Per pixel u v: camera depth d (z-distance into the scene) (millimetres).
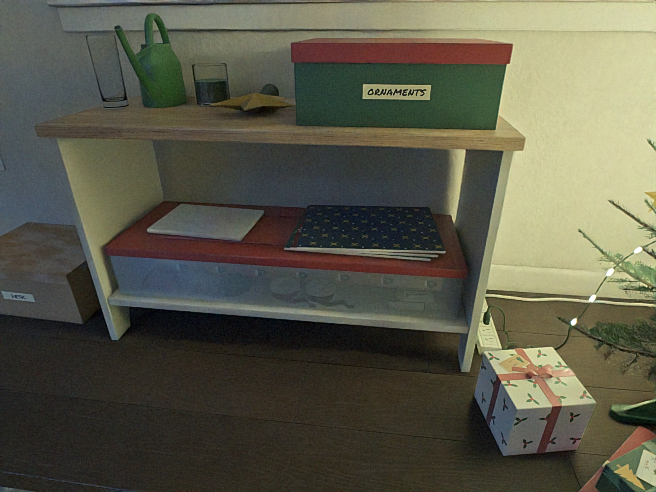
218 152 1223
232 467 780
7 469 774
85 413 889
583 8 937
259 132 775
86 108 1212
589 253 1217
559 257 1235
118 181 1060
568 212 1169
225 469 777
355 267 925
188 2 1027
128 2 1042
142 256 987
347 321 976
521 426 761
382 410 896
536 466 779
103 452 807
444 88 739
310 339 1099
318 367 1010
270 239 1022
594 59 990
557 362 838
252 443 826
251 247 986
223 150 1218
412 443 824
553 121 1065
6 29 1136
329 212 1112
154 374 989
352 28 1018
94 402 915
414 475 765
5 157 1323
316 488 744
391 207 1141
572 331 1123
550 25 961
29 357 1039
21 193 1378
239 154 1217
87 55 1141
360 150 1166
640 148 1067
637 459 605
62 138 865
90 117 887
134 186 1130
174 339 1100
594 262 1228
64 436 838
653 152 1068
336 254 955
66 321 1163
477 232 911
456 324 947
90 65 1153
